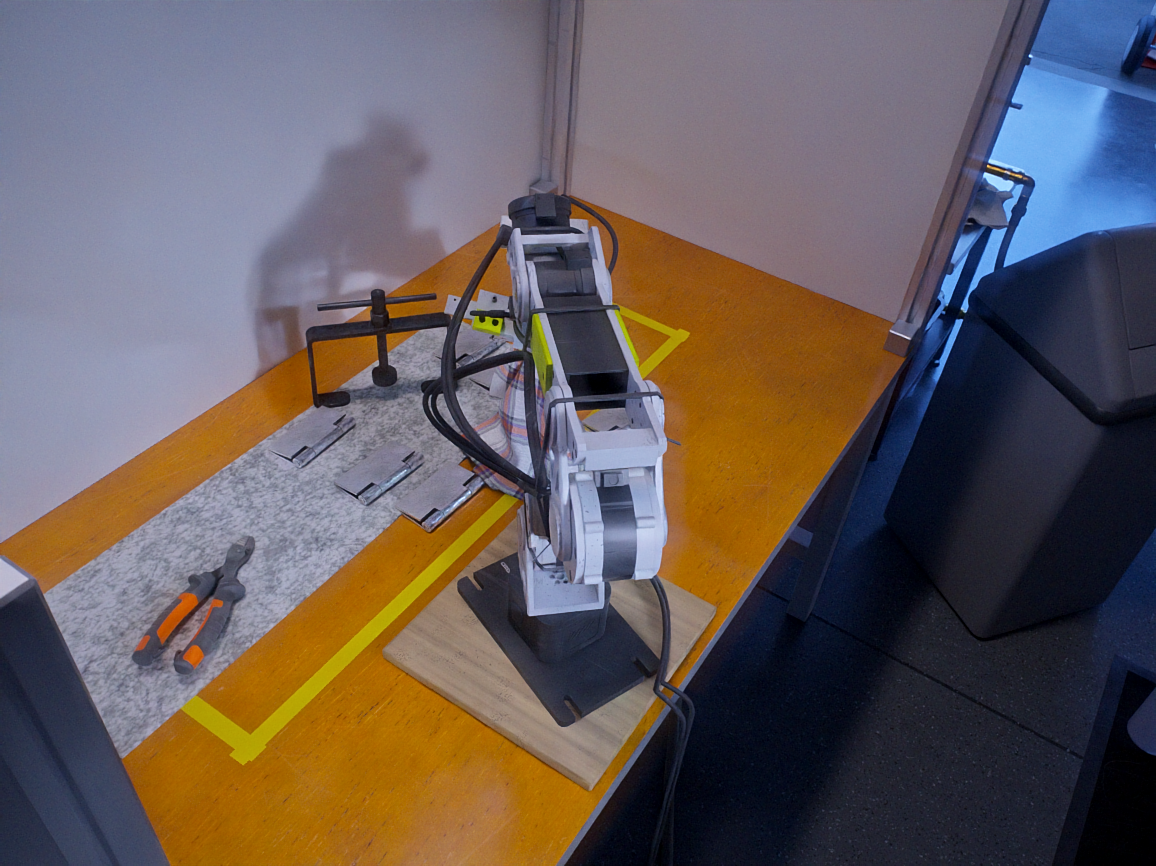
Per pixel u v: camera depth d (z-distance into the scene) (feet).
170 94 3.391
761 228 5.253
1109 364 5.155
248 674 3.261
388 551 3.701
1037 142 12.700
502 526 3.843
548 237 2.921
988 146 4.260
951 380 6.318
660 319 4.974
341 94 4.080
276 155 3.917
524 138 5.399
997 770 5.889
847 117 4.667
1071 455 5.483
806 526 7.256
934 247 4.673
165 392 3.945
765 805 5.596
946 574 6.727
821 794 5.676
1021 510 5.931
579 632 3.284
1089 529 6.024
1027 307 5.592
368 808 2.957
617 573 2.348
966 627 6.678
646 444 2.216
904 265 4.918
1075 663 6.531
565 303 2.689
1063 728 6.148
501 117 5.129
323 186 4.218
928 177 4.611
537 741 3.116
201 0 3.341
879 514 7.414
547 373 2.453
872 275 5.045
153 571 3.528
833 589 6.828
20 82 2.940
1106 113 13.607
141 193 3.459
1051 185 11.807
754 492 4.102
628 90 5.240
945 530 6.651
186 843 2.836
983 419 6.101
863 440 5.432
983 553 6.327
